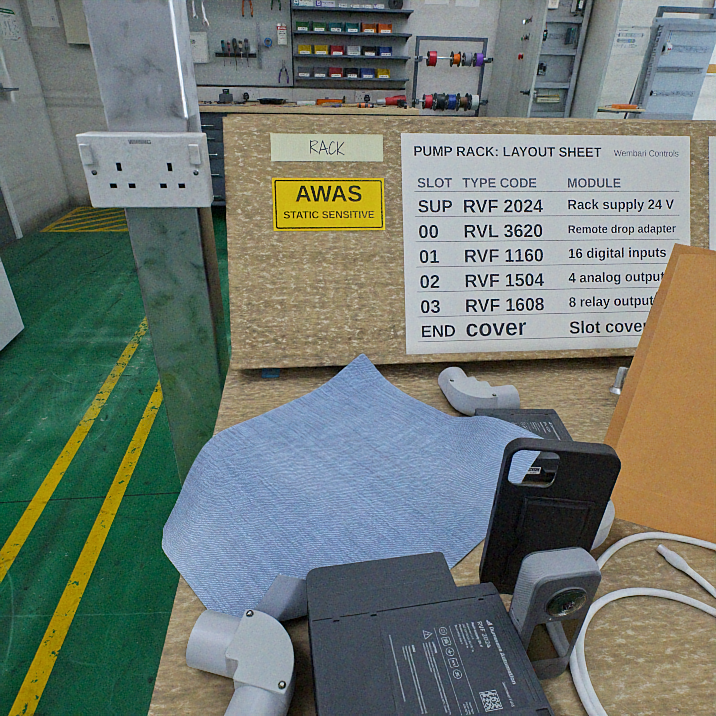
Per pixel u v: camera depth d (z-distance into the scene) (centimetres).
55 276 317.7
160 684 34.4
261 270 67.4
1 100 368.6
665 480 45.1
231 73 427.3
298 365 66.7
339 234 68.2
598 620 39.1
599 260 71.8
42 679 110.1
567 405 64.3
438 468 52.9
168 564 136.1
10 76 381.2
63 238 386.7
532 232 70.7
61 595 127.6
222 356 84.2
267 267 67.4
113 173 61.9
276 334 67.8
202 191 64.0
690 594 41.2
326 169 67.8
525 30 368.8
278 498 48.7
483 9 429.6
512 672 29.3
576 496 35.0
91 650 115.8
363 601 33.0
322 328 68.4
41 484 161.0
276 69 429.1
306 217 67.7
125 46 59.1
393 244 69.0
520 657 30.0
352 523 46.2
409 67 445.7
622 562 43.8
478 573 42.5
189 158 62.0
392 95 447.5
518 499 35.7
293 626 38.2
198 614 38.9
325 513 47.2
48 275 319.0
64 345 240.5
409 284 69.3
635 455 45.3
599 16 422.3
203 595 40.1
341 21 418.5
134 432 184.7
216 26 410.0
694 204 73.0
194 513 47.5
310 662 35.9
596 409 63.7
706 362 40.6
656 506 46.3
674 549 45.1
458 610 32.6
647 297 72.7
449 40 429.0
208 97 434.2
